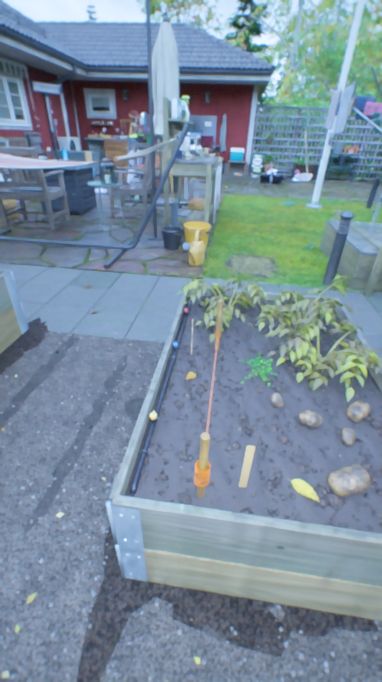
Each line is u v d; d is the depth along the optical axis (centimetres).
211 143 380.2
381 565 66.9
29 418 136.1
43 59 712.3
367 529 68.3
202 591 86.0
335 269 260.6
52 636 77.7
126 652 75.8
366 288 255.2
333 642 78.6
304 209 558.5
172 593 85.5
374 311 233.8
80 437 128.6
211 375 110.2
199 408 97.7
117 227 416.2
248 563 74.2
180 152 339.8
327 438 88.8
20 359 170.4
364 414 92.4
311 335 116.2
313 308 123.7
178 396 101.0
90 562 91.2
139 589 85.9
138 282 264.5
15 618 80.5
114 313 217.5
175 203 337.0
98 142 1056.9
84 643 76.8
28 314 212.3
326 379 106.3
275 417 94.6
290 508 71.7
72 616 81.1
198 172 326.1
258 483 76.7
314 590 77.1
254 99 949.5
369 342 197.1
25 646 76.2
